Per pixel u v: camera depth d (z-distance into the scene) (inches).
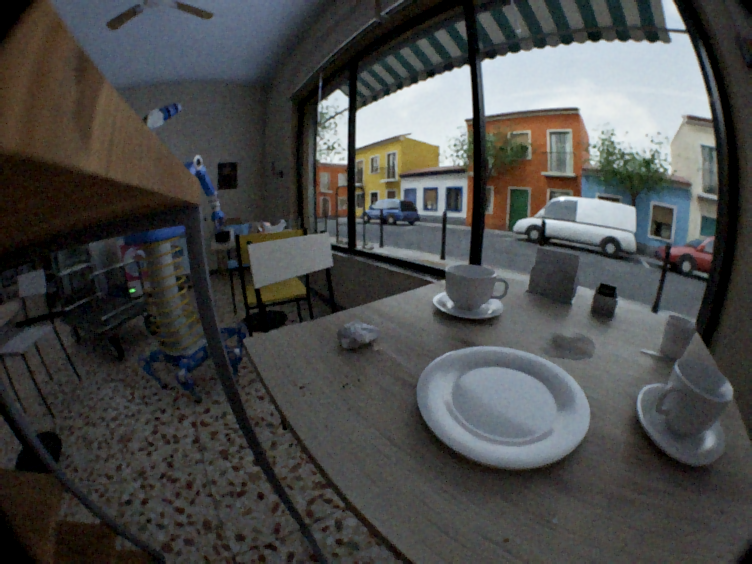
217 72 92.79
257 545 16.93
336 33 57.63
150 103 81.68
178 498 19.27
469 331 15.49
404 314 18.18
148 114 28.72
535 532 3.67
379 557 17.84
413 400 9.66
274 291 56.27
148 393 38.01
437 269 56.91
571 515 3.77
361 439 7.65
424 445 7.38
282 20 64.83
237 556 14.50
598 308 16.80
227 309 88.75
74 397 25.64
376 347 13.79
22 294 17.57
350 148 74.40
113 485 14.83
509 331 15.23
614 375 9.33
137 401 34.51
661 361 9.18
